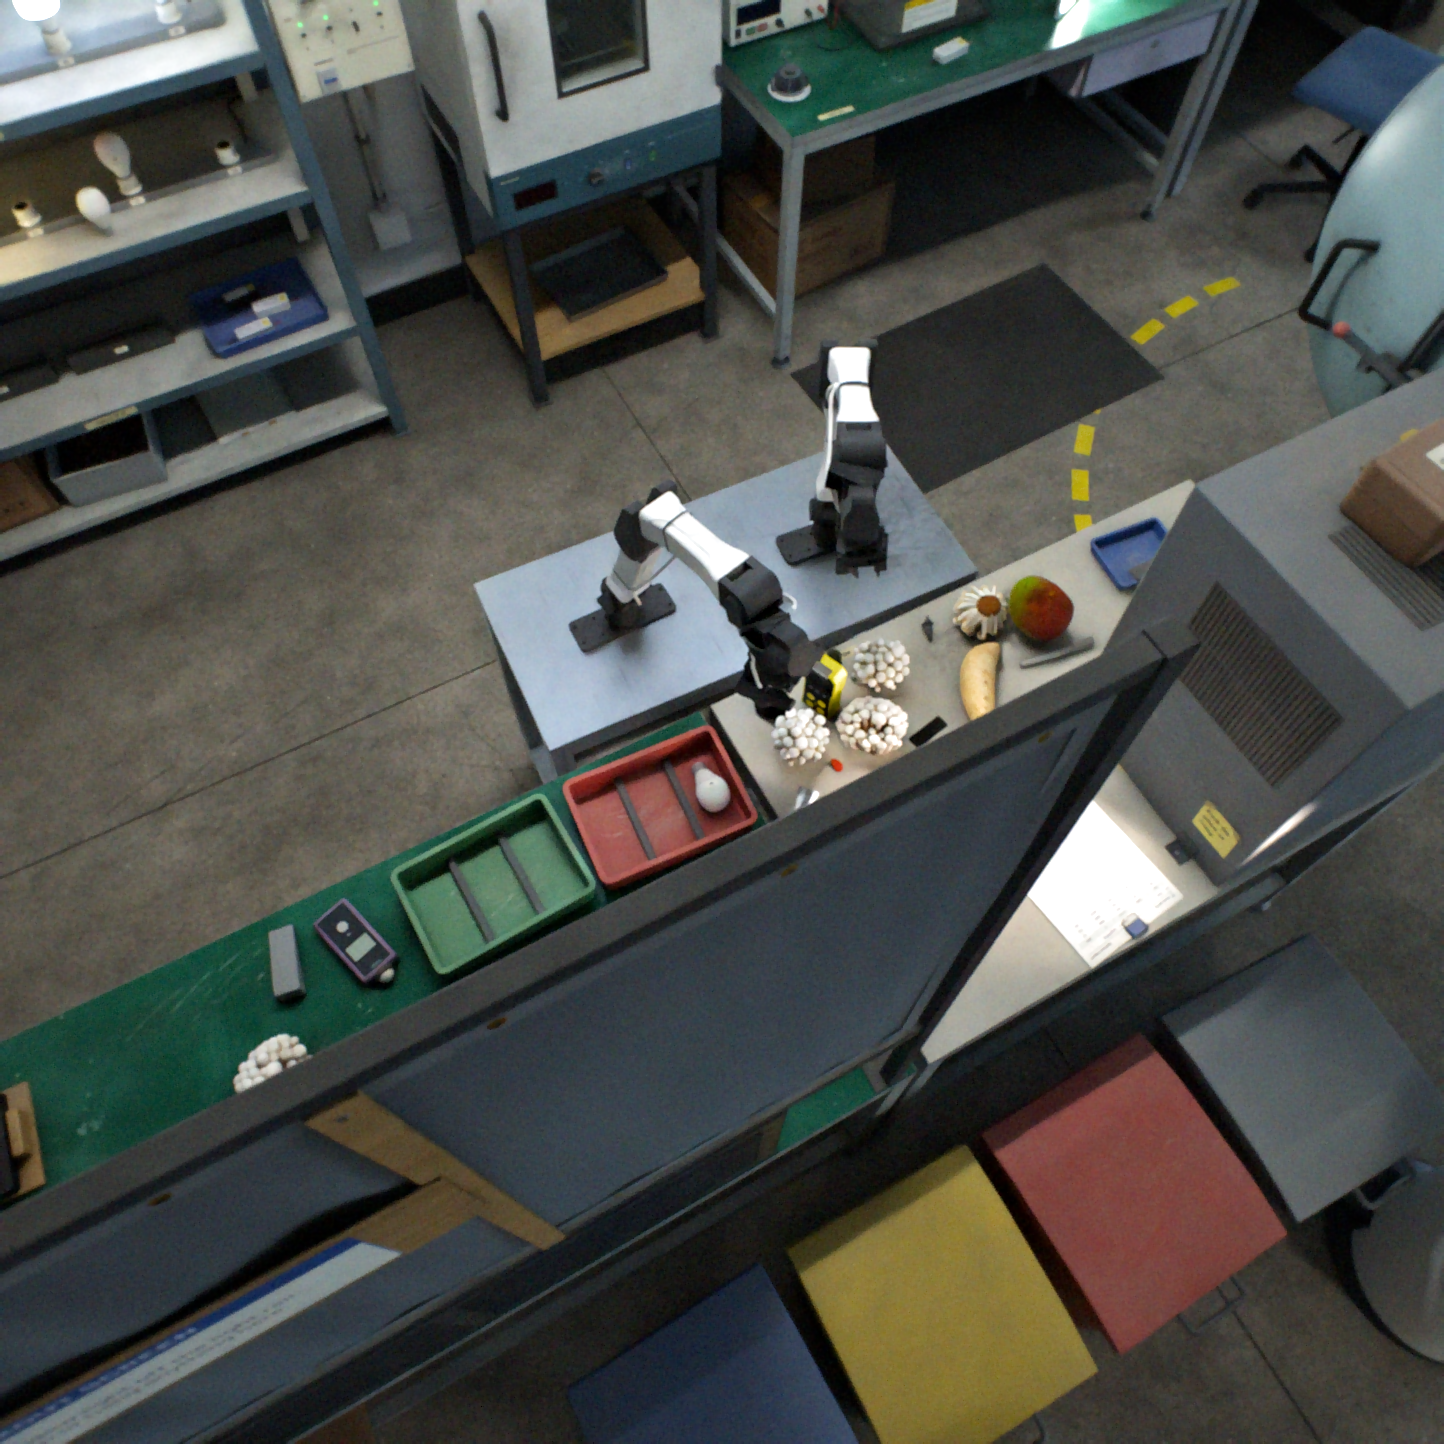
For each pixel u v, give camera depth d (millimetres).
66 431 2803
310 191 2629
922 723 2011
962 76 2942
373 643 2987
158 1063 1718
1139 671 636
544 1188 1012
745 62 2967
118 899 2641
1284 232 3799
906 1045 1504
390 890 1854
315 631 3004
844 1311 1748
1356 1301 2243
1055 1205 1823
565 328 3305
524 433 3346
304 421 3218
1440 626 1396
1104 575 2170
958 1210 1821
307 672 2943
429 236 3411
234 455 3155
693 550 1624
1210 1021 1976
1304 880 2679
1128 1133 1877
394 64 2506
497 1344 2056
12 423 2796
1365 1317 2236
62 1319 611
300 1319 951
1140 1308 1762
